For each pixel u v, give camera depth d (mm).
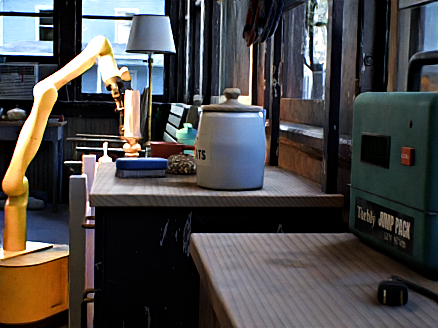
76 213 1973
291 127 1987
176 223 1385
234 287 634
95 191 1380
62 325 3239
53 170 6225
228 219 1395
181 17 6708
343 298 607
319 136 1658
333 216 1418
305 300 598
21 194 3287
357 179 831
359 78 1580
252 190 1446
